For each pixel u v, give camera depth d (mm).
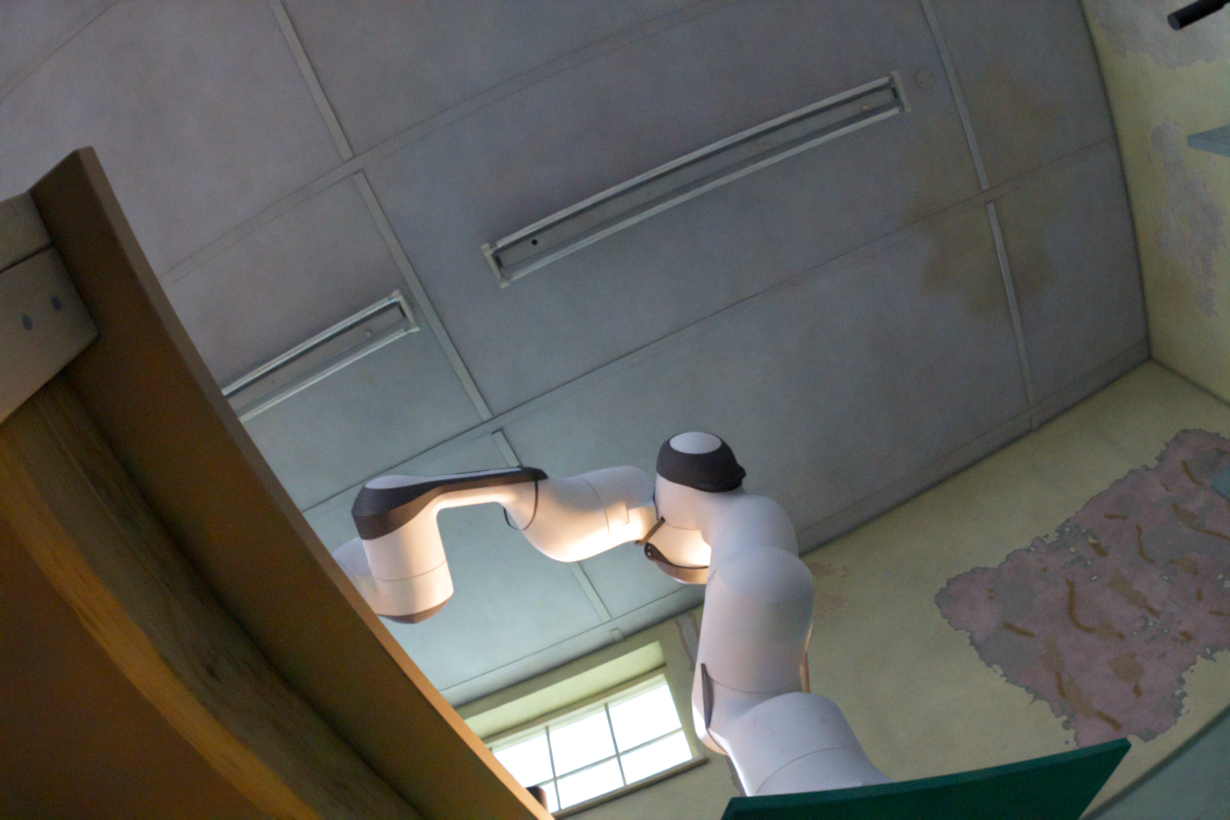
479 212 3000
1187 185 2981
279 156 2750
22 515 317
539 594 3723
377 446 3288
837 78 3035
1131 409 3672
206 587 444
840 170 3194
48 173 334
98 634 351
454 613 3682
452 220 2991
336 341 3018
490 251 2968
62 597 338
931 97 3130
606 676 3847
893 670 3057
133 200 2666
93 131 2507
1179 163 2965
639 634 3905
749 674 744
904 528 3765
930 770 2560
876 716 2894
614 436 3475
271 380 3021
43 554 327
